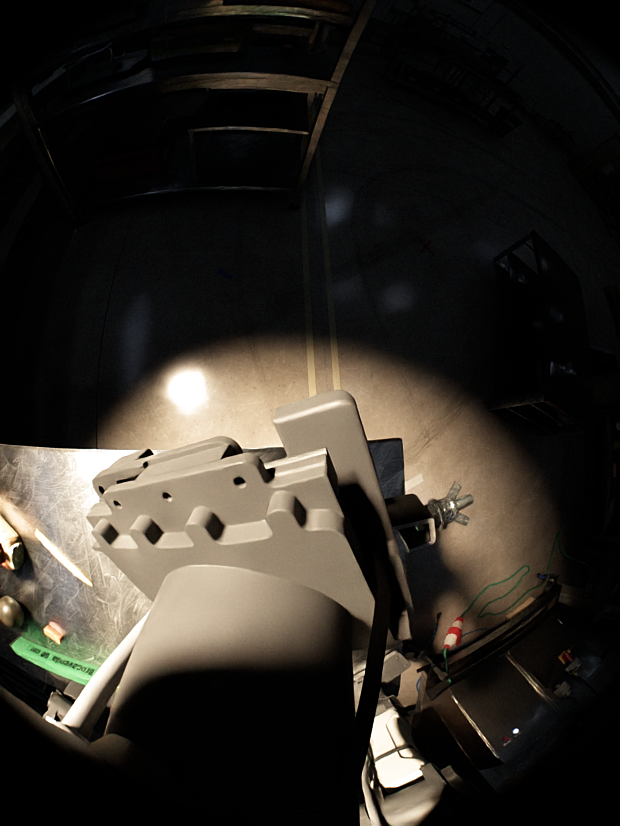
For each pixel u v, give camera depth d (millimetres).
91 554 261
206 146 1097
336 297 1311
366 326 1330
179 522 57
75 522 262
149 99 1188
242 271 1206
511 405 1289
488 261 1709
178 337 1089
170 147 1002
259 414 1139
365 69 2124
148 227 1102
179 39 299
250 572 54
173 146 1031
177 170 1032
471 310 1555
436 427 1355
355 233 1409
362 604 59
